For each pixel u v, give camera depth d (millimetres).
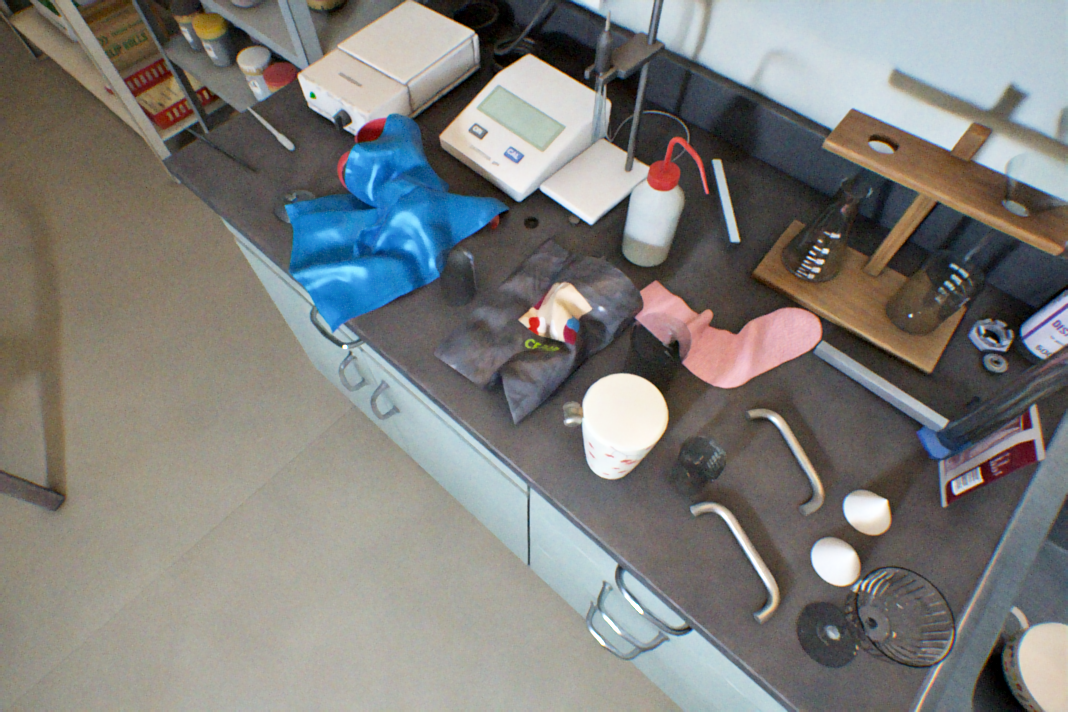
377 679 1408
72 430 1728
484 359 811
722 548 697
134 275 2000
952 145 810
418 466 1661
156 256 2038
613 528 710
